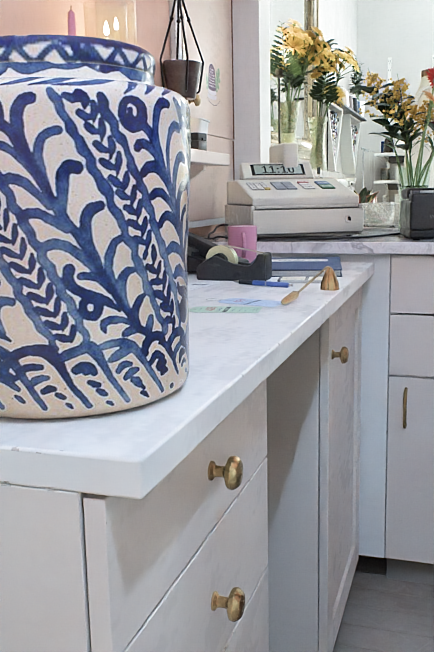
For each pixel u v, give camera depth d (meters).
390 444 1.934
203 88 2.178
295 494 1.477
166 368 0.624
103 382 0.582
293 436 1.457
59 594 0.539
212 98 2.256
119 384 0.589
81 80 0.540
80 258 0.559
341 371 1.624
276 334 0.929
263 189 2.096
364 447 1.960
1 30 1.254
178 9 1.909
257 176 2.211
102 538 0.521
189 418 0.590
